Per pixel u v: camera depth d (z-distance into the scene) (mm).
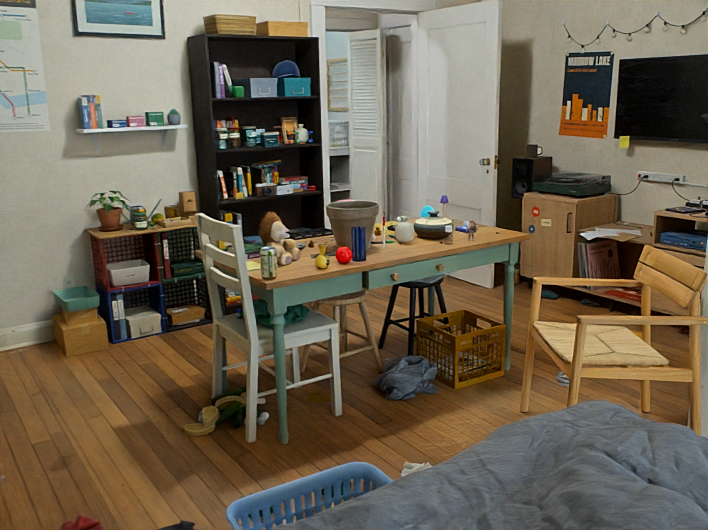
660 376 2650
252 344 2906
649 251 2985
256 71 4713
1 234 4070
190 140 4596
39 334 4277
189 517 2478
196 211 4546
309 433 3069
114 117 4298
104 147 4299
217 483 2690
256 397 2967
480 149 5058
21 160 4053
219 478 2725
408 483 1554
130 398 3465
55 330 4270
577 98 5116
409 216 7010
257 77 4725
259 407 3334
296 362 3505
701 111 4276
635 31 4653
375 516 1400
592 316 2549
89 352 4094
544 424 1771
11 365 3928
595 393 3404
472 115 5077
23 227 4129
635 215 4869
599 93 4952
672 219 4304
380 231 3570
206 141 4408
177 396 3475
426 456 2854
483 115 4979
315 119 4764
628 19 4682
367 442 2979
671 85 4410
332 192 7968
